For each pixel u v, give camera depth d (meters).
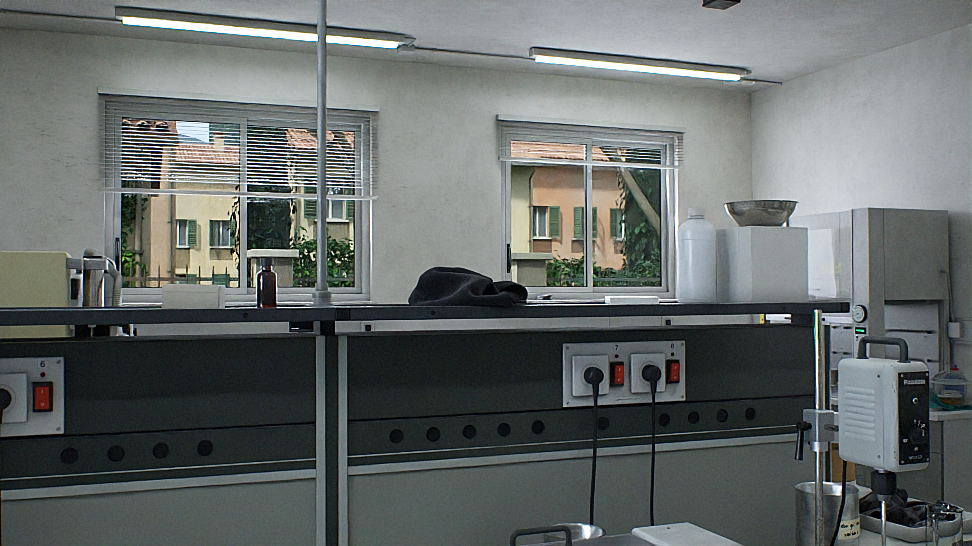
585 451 1.972
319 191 1.867
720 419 2.097
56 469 1.604
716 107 6.954
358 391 1.799
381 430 1.814
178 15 4.968
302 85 5.838
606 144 6.699
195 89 5.603
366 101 5.985
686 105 6.859
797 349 2.179
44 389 1.582
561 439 1.954
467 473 1.880
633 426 2.017
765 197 6.908
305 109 5.842
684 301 2.184
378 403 1.813
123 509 1.645
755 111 7.020
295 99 5.820
